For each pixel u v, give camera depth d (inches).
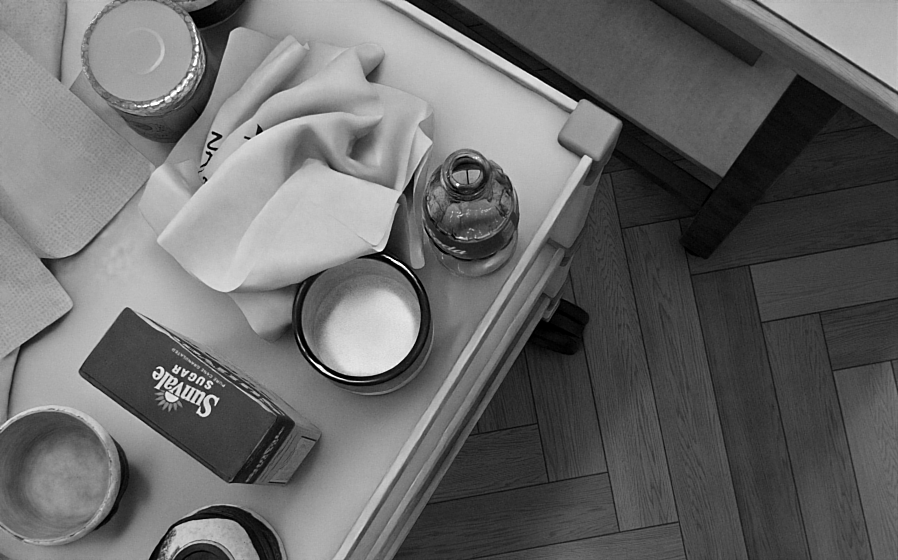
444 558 65.74
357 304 32.74
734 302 67.10
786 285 67.15
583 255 67.63
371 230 30.26
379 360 32.54
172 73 30.81
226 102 32.20
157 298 33.50
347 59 32.13
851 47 33.91
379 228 30.22
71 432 32.54
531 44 60.74
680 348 66.85
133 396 26.19
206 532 30.39
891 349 66.57
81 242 33.33
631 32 60.70
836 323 66.82
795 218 67.61
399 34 34.28
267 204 30.61
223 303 33.43
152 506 32.79
